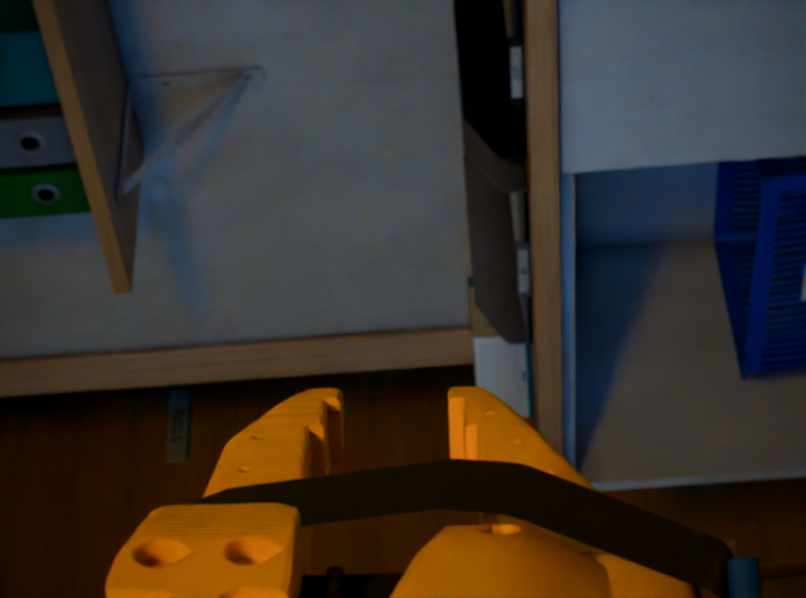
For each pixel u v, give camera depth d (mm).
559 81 1858
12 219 2638
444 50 2431
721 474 2394
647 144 1925
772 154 1942
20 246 2679
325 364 2880
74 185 2242
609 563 213
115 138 2331
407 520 3799
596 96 1873
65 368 2867
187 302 2780
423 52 2432
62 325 2810
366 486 217
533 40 1801
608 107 1885
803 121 1908
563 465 248
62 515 3870
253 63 2437
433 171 2594
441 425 3958
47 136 2182
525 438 255
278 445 256
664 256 2658
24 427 4037
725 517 3747
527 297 2167
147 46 2409
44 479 3937
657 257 2657
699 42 1825
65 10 2078
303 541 217
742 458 2408
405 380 4049
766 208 2129
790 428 2435
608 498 214
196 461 3940
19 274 2723
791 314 2272
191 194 2612
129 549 204
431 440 3933
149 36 2397
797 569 3680
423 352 2866
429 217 2662
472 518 3790
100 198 2236
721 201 2471
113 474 3933
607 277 2638
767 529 3720
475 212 2383
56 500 3898
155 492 3893
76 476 3937
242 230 2669
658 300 2602
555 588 201
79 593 3736
